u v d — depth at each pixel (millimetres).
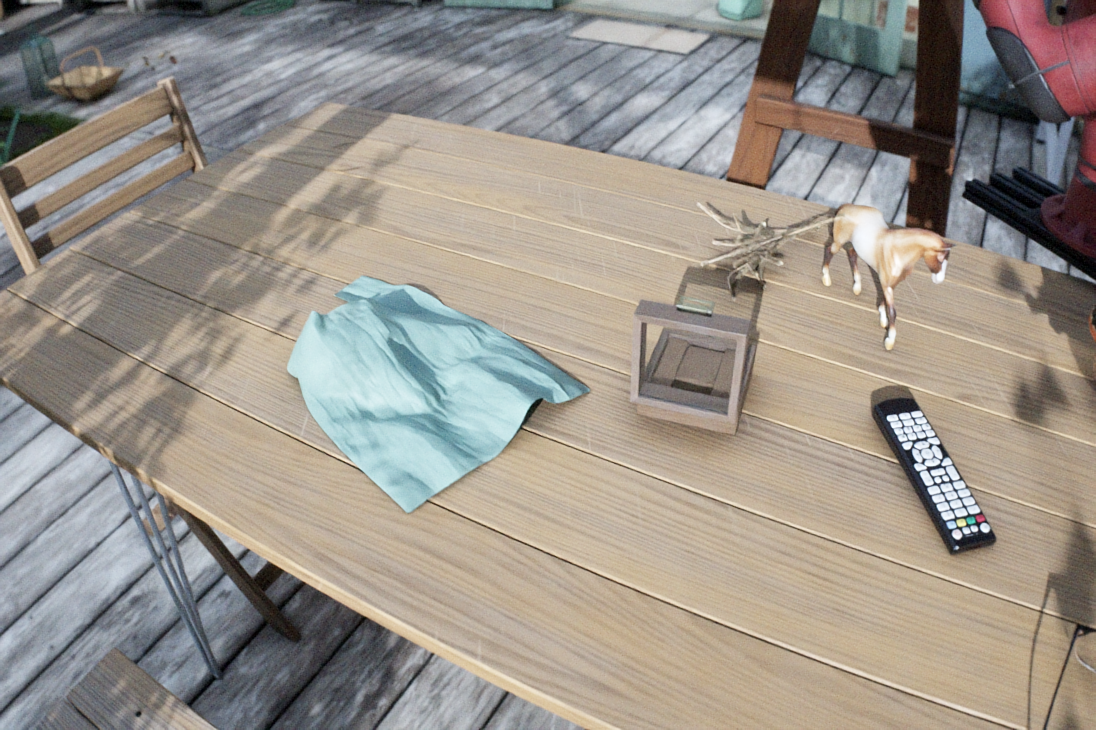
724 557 724
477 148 1428
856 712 592
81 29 5647
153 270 1141
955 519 724
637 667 638
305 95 3877
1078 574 676
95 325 1034
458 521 765
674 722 597
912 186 2111
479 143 1445
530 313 1028
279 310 1047
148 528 1683
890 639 643
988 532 710
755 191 1282
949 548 709
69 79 4226
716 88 3789
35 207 1258
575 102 3644
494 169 1356
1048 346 953
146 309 1060
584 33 4509
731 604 683
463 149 1426
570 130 3387
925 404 876
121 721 884
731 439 843
